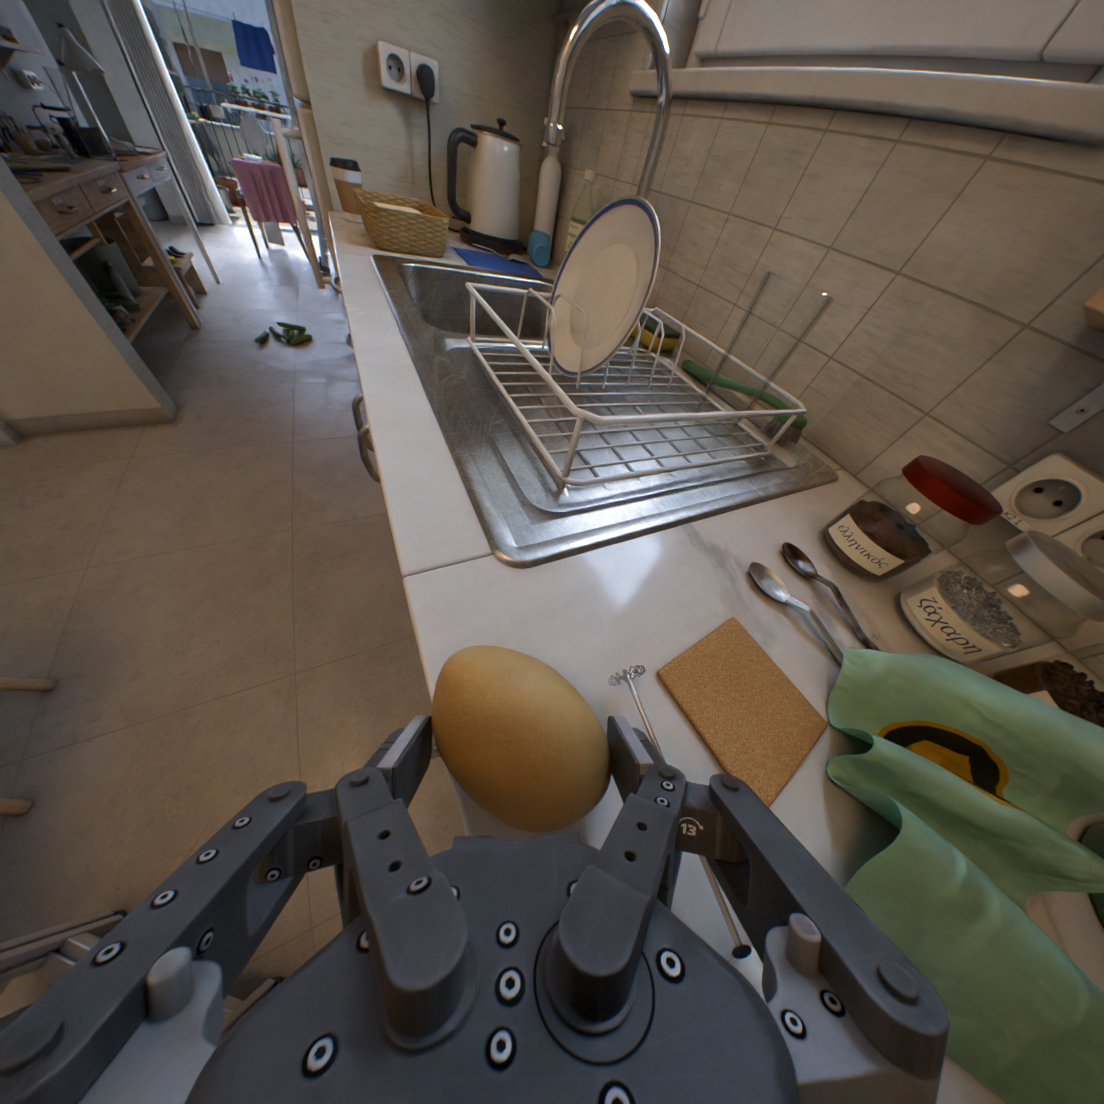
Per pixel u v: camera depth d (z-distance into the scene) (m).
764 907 0.065
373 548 1.195
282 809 0.073
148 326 1.765
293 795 0.077
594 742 0.115
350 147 0.686
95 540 0.968
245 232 3.210
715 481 0.340
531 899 0.057
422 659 0.162
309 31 0.542
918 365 0.349
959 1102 0.100
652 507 0.278
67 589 0.864
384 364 0.333
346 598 1.054
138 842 0.616
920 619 0.249
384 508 1.323
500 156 0.687
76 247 1.308
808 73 0.343
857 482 0.423
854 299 0.382
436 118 0.708
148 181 1.557
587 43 0.613
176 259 1.872
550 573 0.213
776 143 0.403
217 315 2.002
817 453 0.452
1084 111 0.209
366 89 0.630
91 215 1.122
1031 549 0.196
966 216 0.287
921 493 0.232
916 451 0.369
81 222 1.068
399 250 0.616
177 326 1.827
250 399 1.556
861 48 0.342
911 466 0.244
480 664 0.118
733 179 0.461
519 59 0.685
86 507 1.025
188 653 0.850
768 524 0.308
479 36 0.635
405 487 0.231
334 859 0.078
